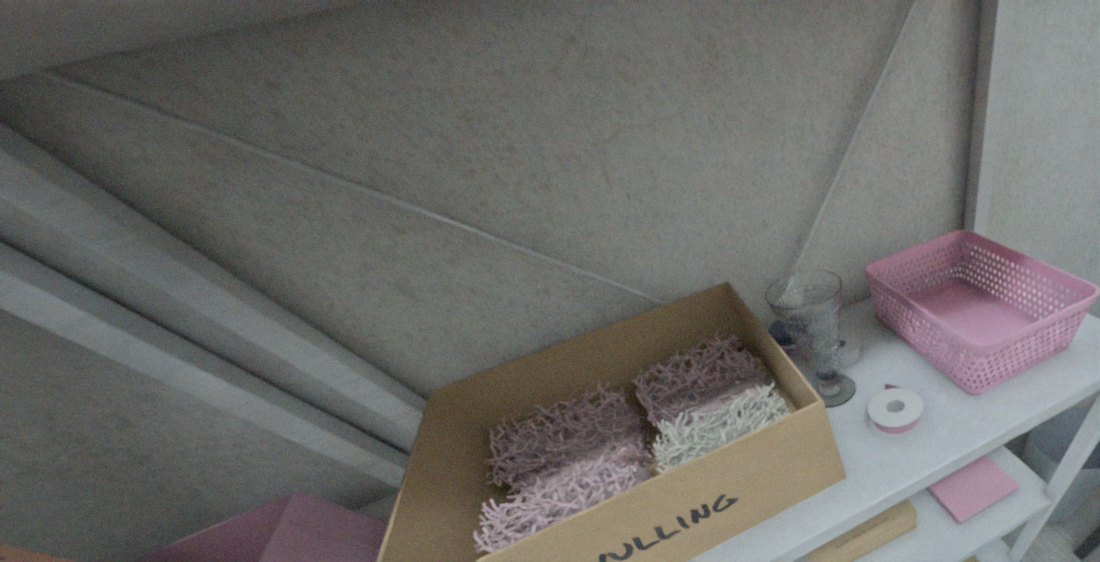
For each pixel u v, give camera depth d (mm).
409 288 358
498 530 339
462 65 287
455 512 329
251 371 342
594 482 362
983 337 508
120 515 362
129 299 282
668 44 332
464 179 328
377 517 443
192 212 271
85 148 234
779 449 312
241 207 281
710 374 451
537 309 420
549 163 347
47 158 222
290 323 318
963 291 586
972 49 450
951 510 766
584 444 404
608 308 455
